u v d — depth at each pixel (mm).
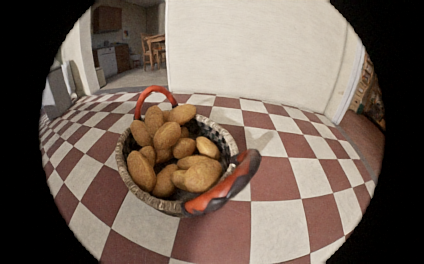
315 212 241
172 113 392
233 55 780
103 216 202
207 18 620
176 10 581
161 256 165
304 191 316
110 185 295
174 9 575
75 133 477
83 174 289
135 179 242
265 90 908
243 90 943
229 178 146
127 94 1012
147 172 258
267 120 696
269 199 311
